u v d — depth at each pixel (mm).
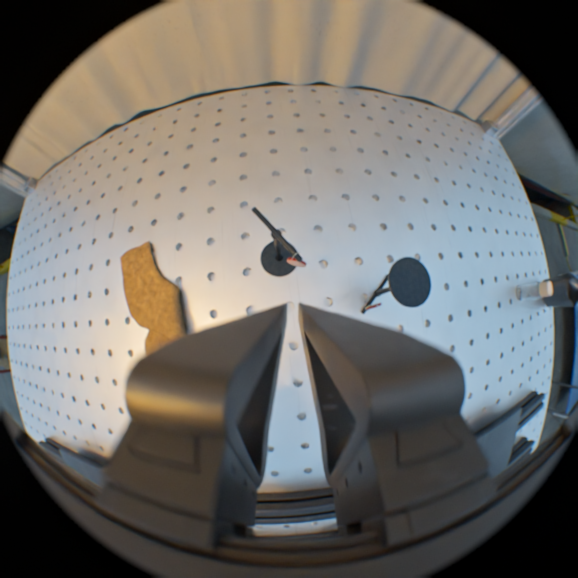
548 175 609
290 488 227
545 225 1273
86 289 253
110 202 272
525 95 149
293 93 308
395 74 268
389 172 288
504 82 165
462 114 472
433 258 273
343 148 291
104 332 246
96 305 250
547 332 266
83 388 231
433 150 302
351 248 270
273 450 237
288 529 213
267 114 298
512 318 266
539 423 236
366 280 265
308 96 308
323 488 225
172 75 234
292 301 260
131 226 269
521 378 252
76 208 275
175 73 233
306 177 281
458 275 271
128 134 293
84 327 245
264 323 60
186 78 256
